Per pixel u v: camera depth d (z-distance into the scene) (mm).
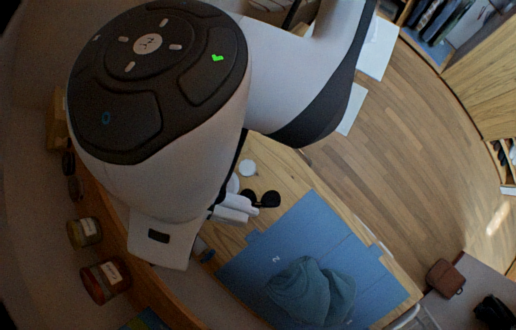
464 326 536
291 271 549
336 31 113
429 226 1285
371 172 1386
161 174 51
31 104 256
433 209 1281
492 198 1115
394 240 1346
